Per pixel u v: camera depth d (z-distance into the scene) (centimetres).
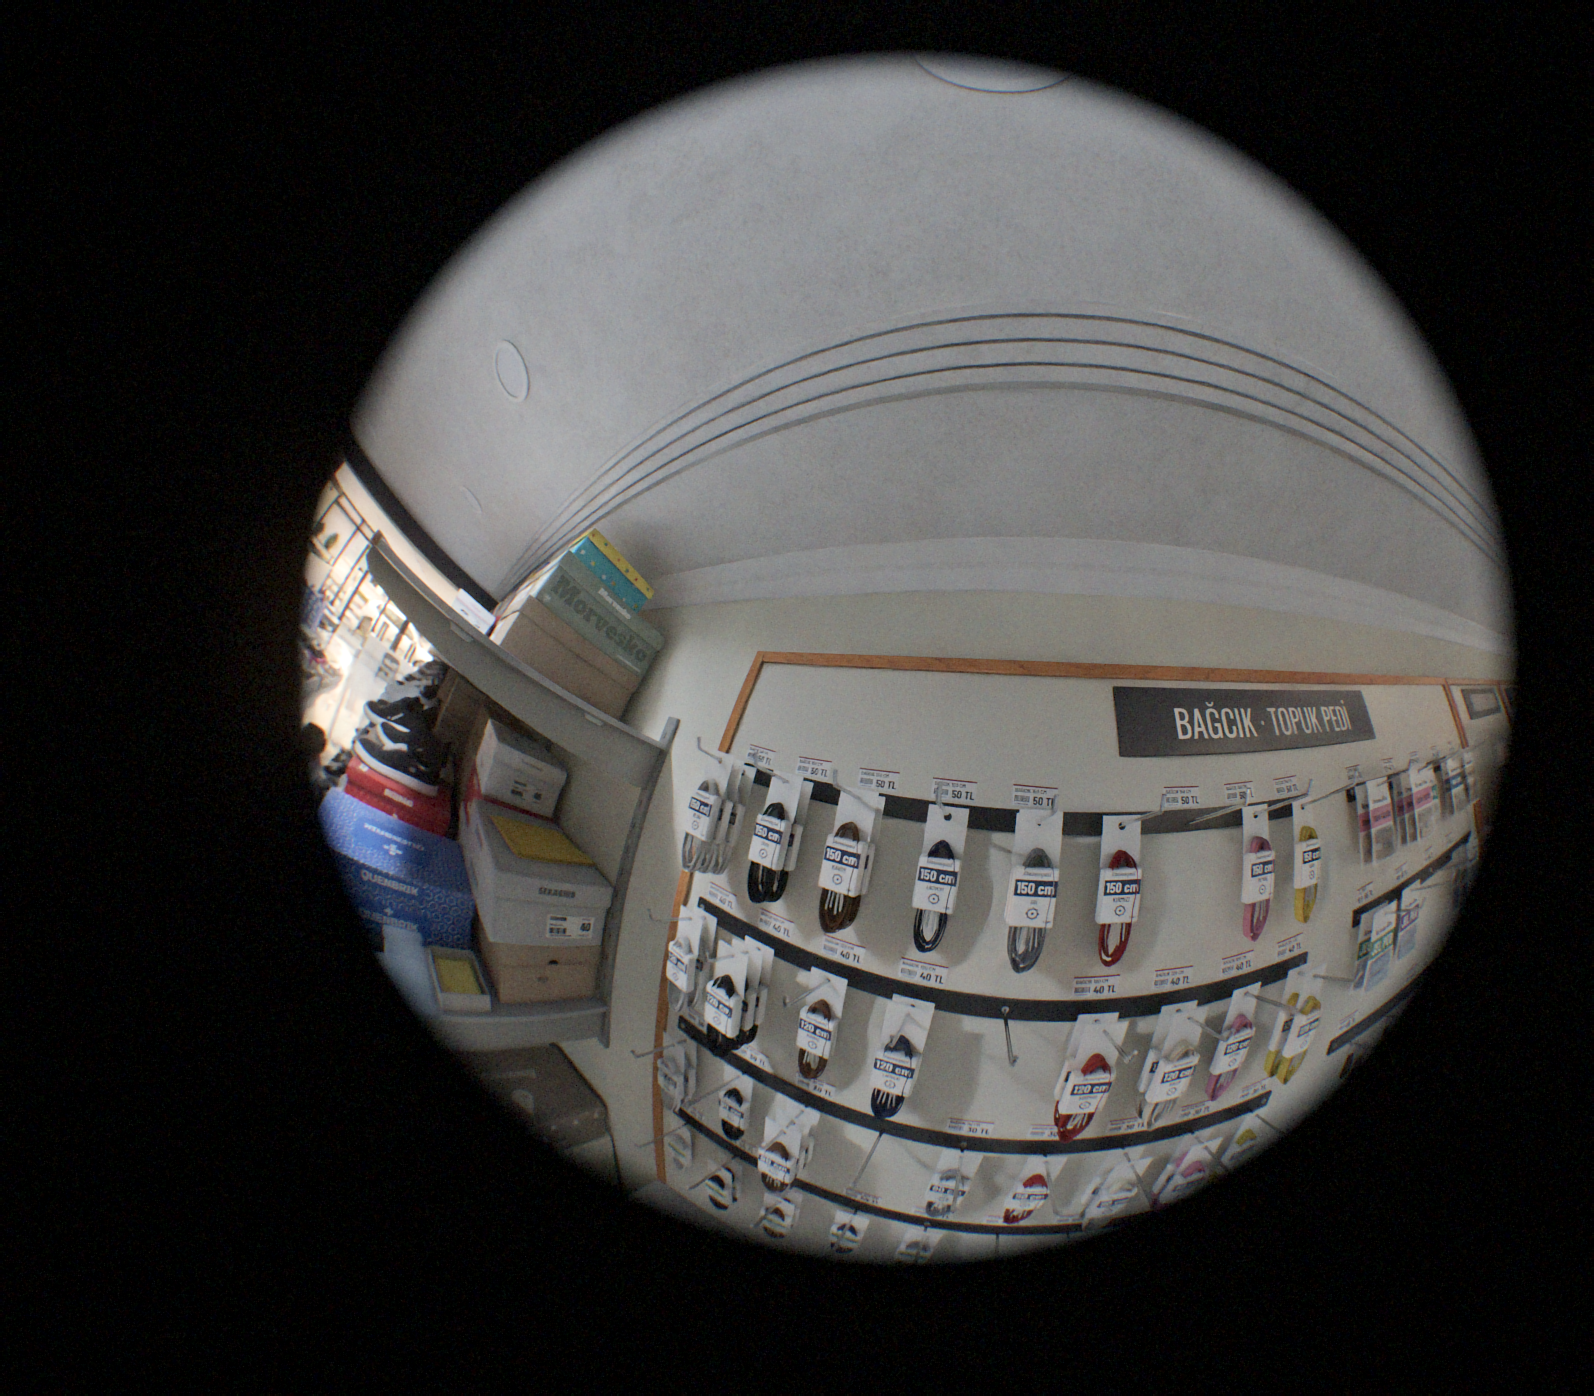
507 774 36.1
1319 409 12.7
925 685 46.0
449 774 33.0
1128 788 31.8
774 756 44.8
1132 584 48.3
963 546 55.2
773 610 66.1
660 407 35.3
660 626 76.4
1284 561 35.3
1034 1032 18.7
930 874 29.3
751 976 23.6
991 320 23.3
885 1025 19.4
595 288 13.5
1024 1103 12.6
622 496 51.1
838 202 12.0
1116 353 22.4
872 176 9.2
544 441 35.7
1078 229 11.5
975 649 49.8
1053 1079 14.0
